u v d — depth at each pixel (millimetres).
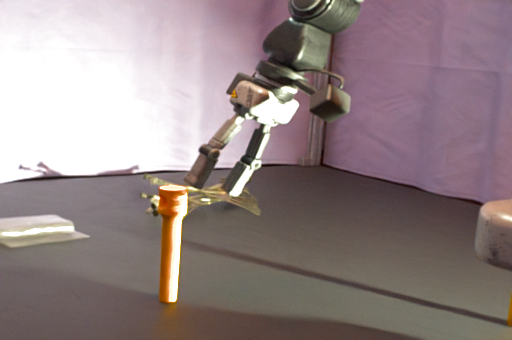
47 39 1337
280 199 1309
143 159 1479
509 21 1294
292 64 739
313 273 926
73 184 1339
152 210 1188
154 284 858
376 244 1066
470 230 1170
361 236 1103
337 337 739
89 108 1396
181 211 782
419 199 1368
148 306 792
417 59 1454
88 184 1345
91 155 1416
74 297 806
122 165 1445
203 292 841
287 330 749
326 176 1533
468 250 1061
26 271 879
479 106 1365
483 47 1348
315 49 745
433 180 1430
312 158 1636
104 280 863
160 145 1497
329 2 723
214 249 1002
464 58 1367
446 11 1383
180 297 823
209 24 1479
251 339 723
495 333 770
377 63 1522
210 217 1164
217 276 897
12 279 850
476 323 794
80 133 1402
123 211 1172
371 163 1555
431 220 1219
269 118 762
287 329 752
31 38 1319
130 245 1000
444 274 949
